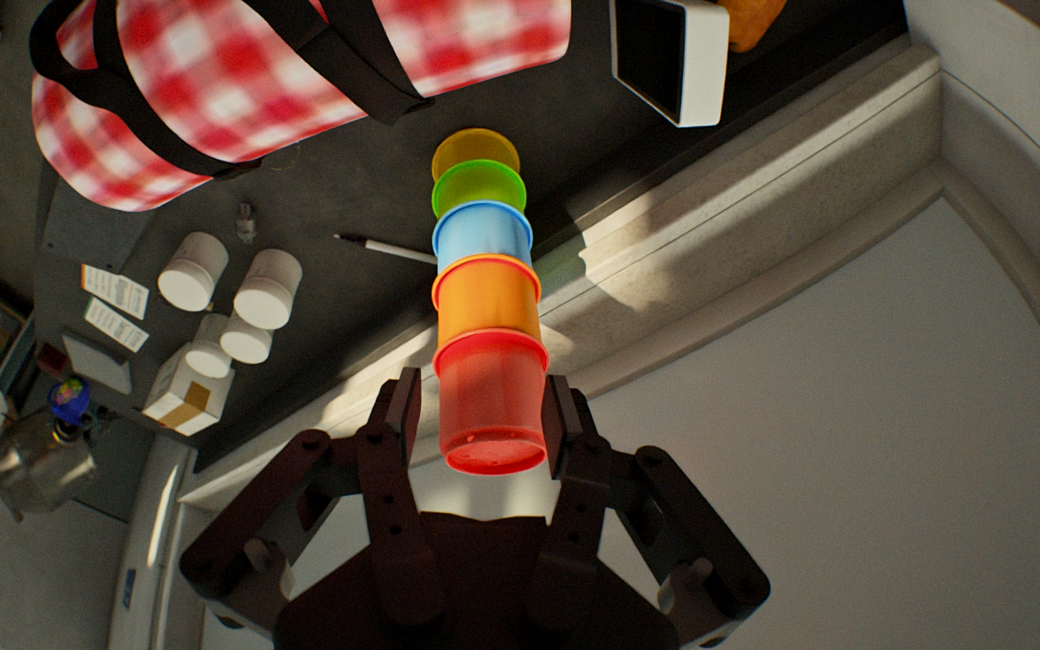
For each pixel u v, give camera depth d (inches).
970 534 4.41
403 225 20.53
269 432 31.12
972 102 5.30
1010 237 5.48
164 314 24.97
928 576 5.09
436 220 20.36
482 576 2.95
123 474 87.40
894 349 9.69
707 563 2.83
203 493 38.46
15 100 35.27
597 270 14.69
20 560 49.32
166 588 35.09
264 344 22.44
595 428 5.04
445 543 3.26
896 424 8.64
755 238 13.41
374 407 5.33
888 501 7.72
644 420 16.63
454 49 7.93
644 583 12.76
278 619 2.44
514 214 13.66
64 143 7.41
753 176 11.38
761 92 12.32
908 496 7.17
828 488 9.72
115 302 23.71
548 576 2.63
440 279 12.13
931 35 5.67
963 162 7.50
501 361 9.49
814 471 10.42
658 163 14.85
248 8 6.14
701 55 8.87
